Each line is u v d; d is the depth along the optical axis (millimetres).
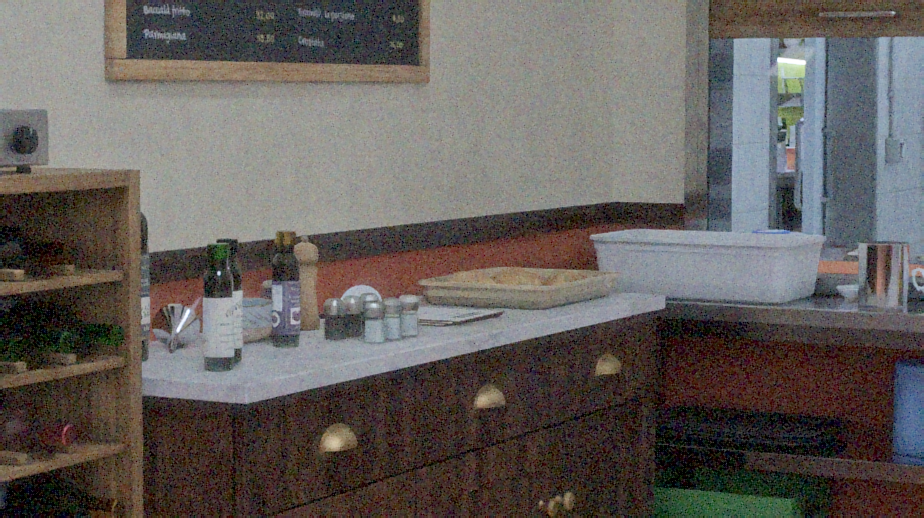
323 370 3399
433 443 3763
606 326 4403
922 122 7971
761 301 4841
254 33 3987
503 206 4948
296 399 3359
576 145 5288
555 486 4215
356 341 3758
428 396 3740
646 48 5426
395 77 4439
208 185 3896
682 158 5401
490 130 4876
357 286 3959
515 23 4967
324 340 3772
